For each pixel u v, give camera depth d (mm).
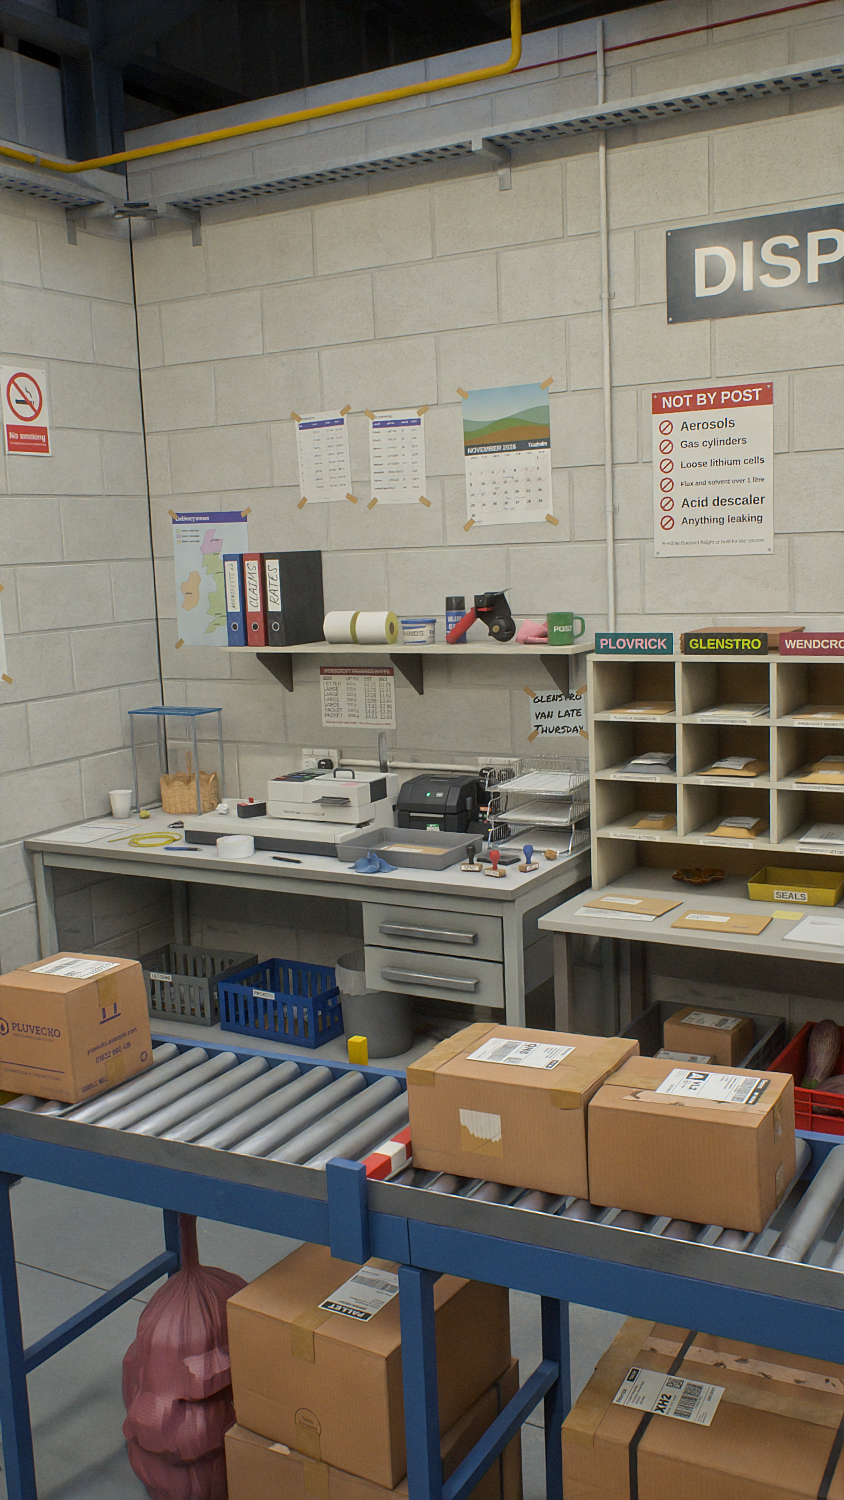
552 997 4502
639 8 3876
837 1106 3458
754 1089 2036
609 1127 2019
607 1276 1893
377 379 4478
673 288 3943
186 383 4865
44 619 4605
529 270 4159
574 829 4008
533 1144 2100
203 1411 2559
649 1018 4117
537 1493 2643
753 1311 1791
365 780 4206
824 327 3757
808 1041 3929
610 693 4006
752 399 3881
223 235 4692
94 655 4818
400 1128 2392
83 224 4687
